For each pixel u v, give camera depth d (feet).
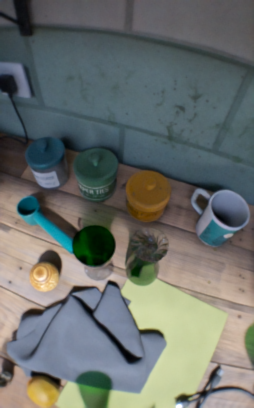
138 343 1.161
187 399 1.066
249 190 1.706
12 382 1.086
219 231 1.345
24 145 1.910
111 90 1.361
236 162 1.529
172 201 1.713
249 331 1.293
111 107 1.479
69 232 1.557
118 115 1.521
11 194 1.673
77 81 1.366
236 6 0.745
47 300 1.337
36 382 1.004
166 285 1.411
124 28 1.000
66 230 1.563
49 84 1.441
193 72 1.098
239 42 0.879
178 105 1.309
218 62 1.003
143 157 1.808
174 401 1.085
